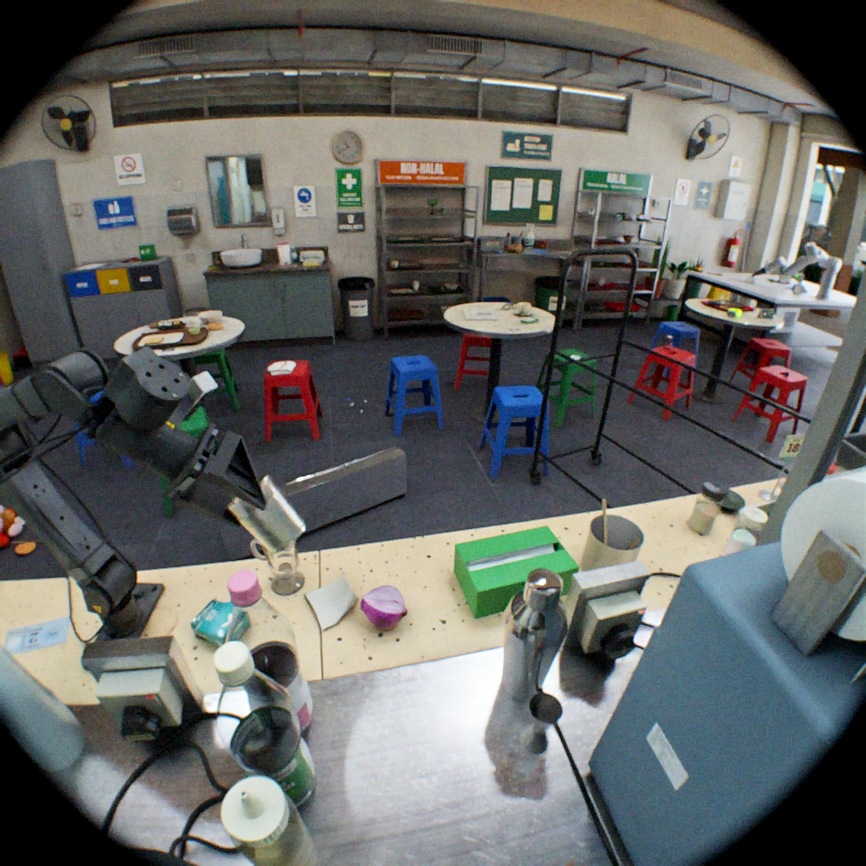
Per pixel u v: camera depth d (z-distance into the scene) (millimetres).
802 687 252
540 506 2395
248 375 3931
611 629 638
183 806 483
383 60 3834
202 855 434
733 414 3400
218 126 3908
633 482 2595
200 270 4492
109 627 692
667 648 380
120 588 664
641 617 642
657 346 4826
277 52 3446
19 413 493
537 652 557
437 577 863
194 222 4140
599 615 624
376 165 4356
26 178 3295
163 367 483
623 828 451
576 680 656
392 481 2344
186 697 575
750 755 282
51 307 3865
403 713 613
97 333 4175
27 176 3290
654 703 400
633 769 434
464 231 4853
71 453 2766
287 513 595
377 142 4283
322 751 562
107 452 2788
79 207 3904
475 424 3192
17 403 486
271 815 354
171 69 3573
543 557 818
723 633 315
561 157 4702
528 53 3752
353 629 758
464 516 2315
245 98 3878
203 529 2191
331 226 4575
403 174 4456
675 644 370
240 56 3471
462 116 4397
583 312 5232
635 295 5656
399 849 462
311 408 2890
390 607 747
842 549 246
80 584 653
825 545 257
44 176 3517
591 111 4533
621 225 5214
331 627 760
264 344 4574
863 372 468
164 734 563
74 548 622
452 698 634
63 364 463
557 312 2108
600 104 4514
